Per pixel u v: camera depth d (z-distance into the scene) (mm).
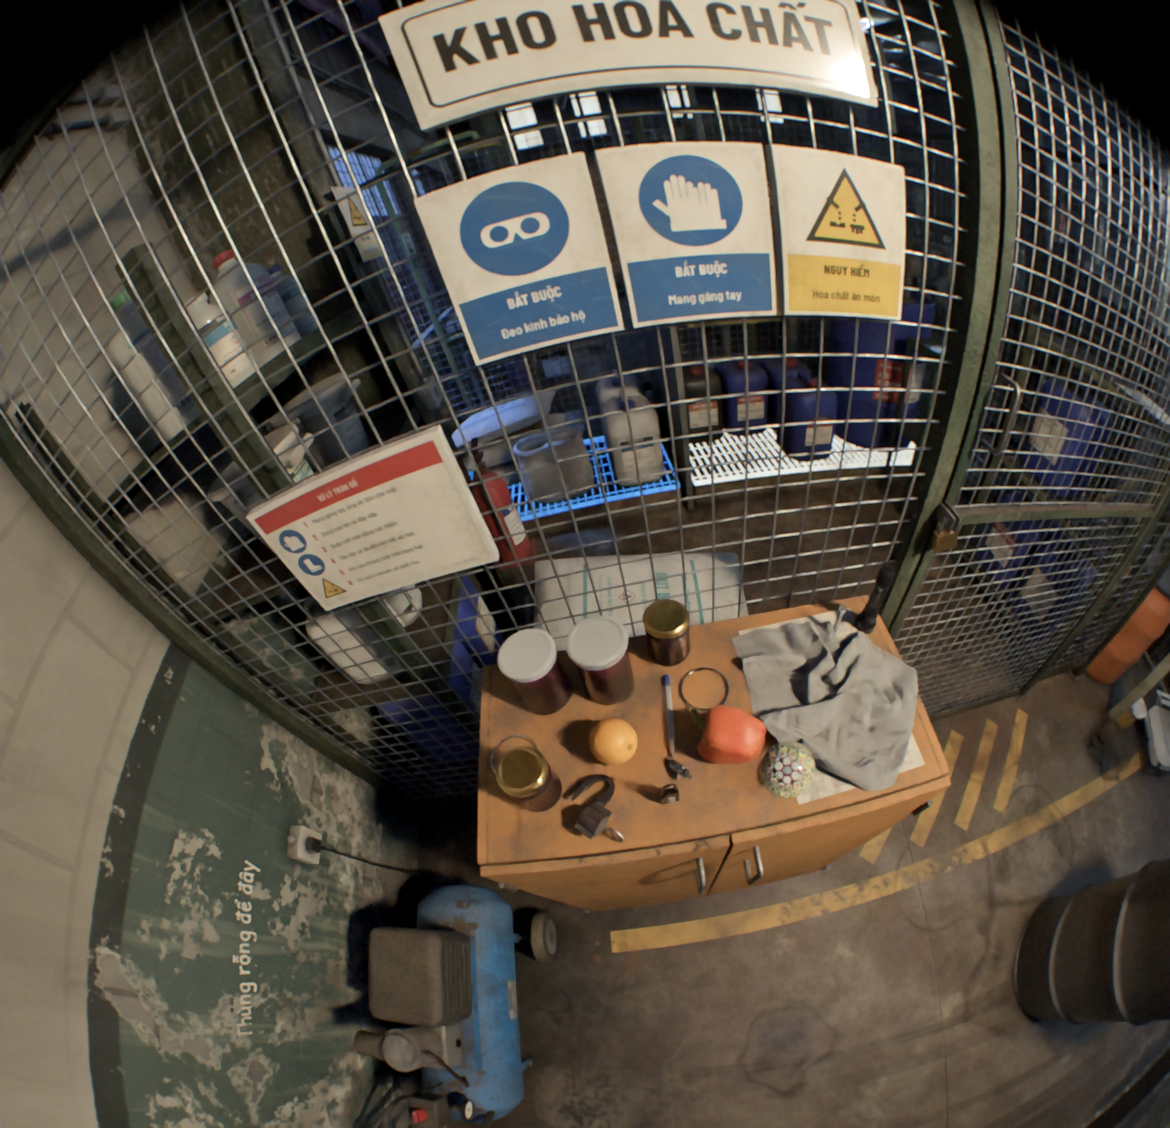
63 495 374
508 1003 979
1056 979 603
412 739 1386
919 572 703
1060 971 599
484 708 738
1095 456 774
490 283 324
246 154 364
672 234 288
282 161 434
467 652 1387
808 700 604
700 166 222
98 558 473
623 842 575
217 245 568
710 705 654
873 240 257
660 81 142
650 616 652
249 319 537
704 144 201
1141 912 384
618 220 276
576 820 605
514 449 2019
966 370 366
